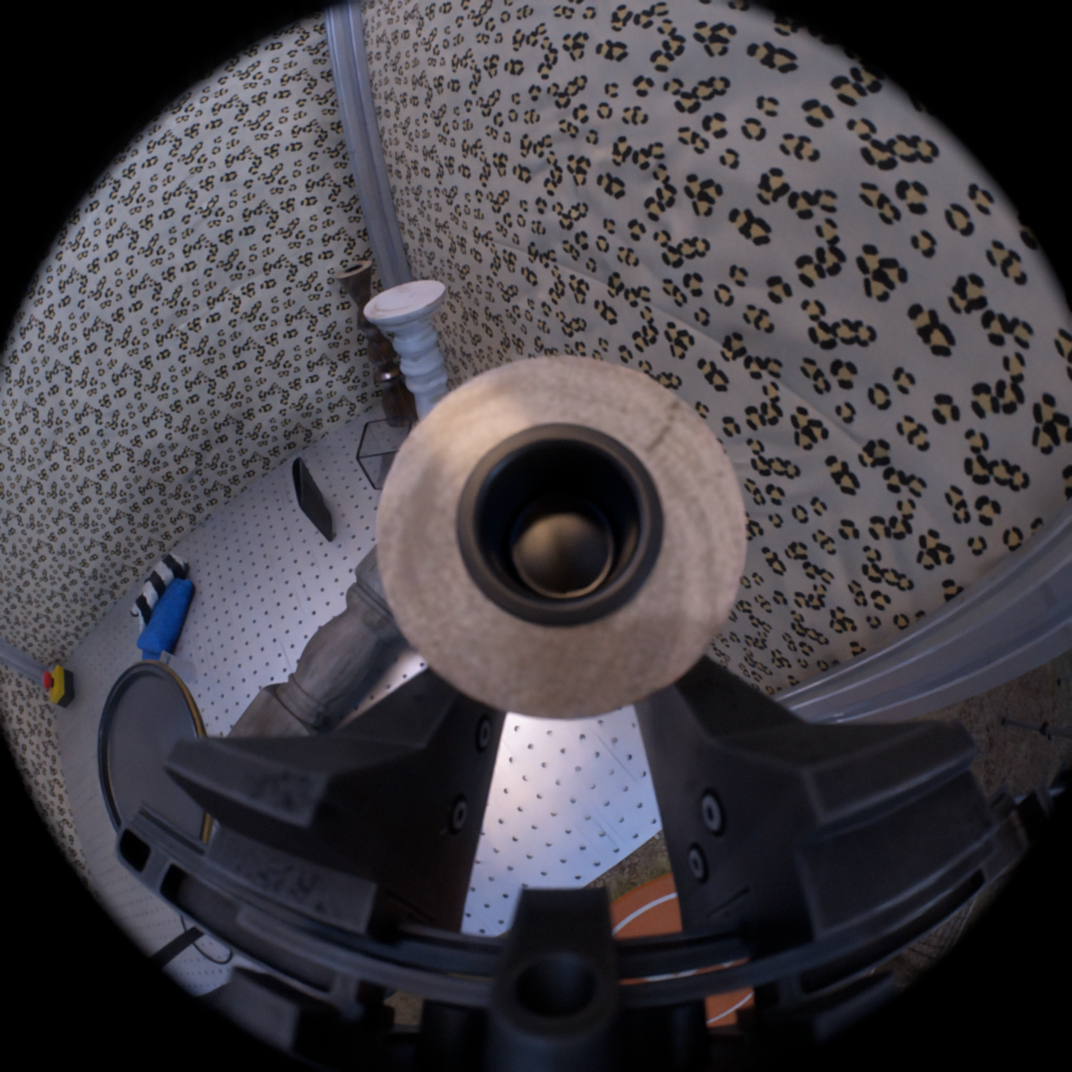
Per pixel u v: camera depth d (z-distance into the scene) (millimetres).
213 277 334
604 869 319
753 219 128
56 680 332
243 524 569
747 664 353
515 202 245
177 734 131
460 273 390
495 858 329
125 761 116
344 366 594
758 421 206
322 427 648
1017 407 68
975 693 101
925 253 72
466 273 380
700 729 51
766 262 140
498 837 342
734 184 121
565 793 367
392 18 113
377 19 117
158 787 113
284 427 592
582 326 289
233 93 132
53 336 169
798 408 177
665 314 216
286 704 340
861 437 152
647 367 259
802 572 236
